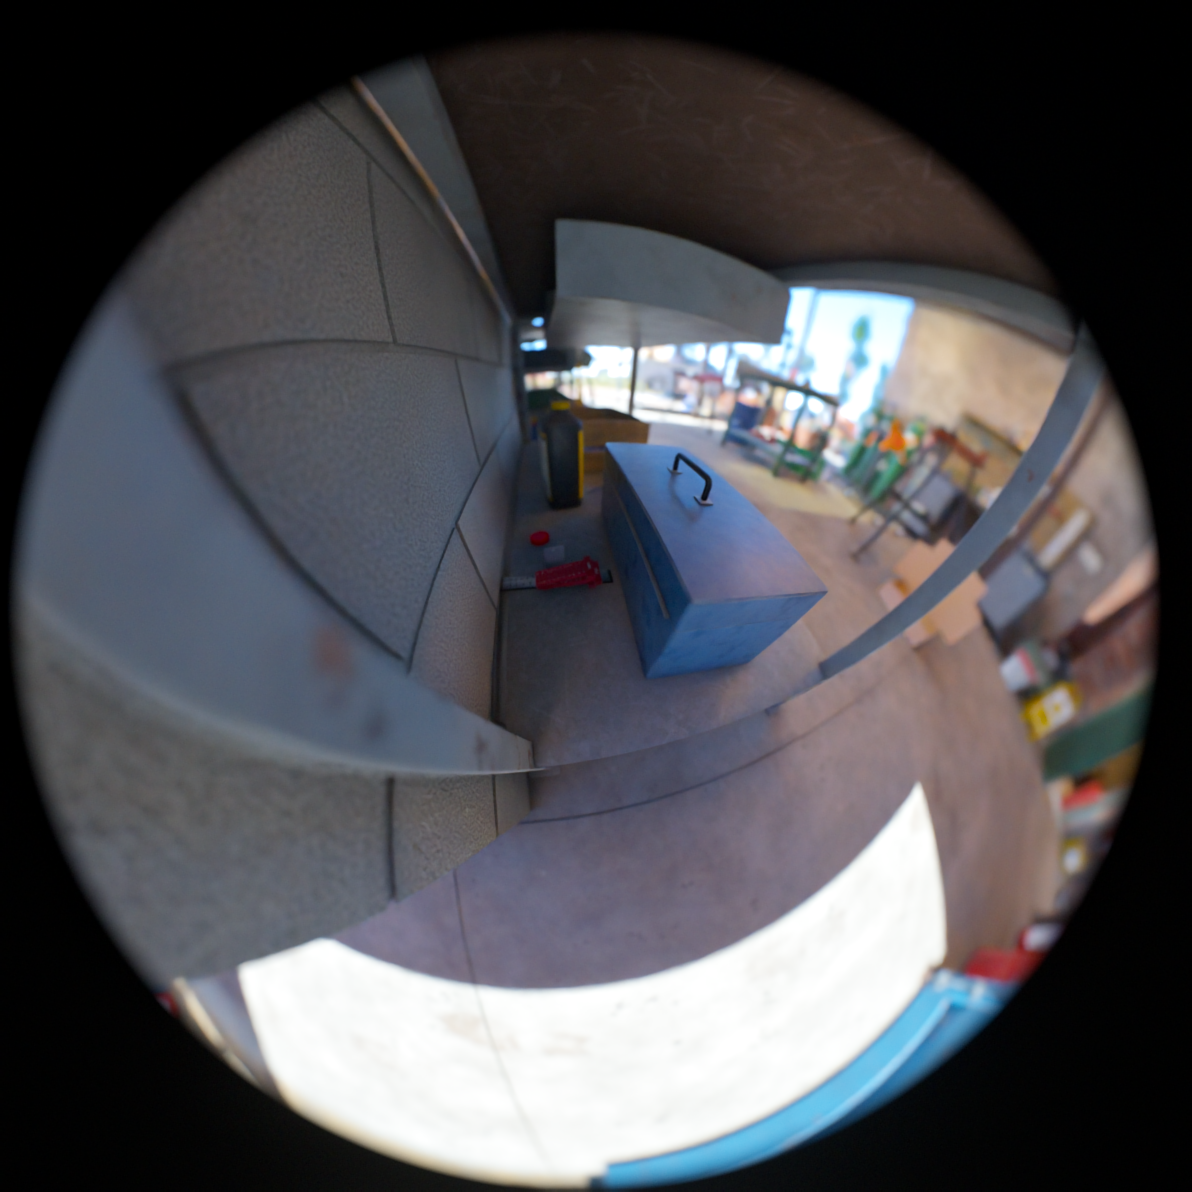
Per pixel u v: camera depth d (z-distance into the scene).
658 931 0.220
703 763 0.429
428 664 0.180
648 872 0.302
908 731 0.358
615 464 0.416
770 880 0.248
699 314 0.235
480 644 0.318
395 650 0.139
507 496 0.644
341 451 0.086
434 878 0.096
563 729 0.309
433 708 0.095
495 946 0.194
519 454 1.034
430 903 0.232
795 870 0.246
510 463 0.735
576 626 0.415
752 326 0.236
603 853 0.330
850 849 0.229
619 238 0.129
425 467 0.191
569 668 0.366
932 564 0.503
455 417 0.258
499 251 0.184
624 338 0.542
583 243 0.137
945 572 0.115
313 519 0.075
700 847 0.322
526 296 0.451
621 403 3.968
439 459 0.221
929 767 0.256
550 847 0.337
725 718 0.310
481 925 0.221
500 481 0.553
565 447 0.519
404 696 0.076
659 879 0.291
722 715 0.313
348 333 0.057
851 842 0.239
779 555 0.240
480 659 0.309
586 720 0.317
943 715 0.333
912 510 0.604
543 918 0.244
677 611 0.225
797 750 0.416
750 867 0.277
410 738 0.073
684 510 0.291
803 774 0.378
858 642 0.266
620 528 0.436
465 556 0.297
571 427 0.483
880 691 0.466
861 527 1.209
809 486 1.590
